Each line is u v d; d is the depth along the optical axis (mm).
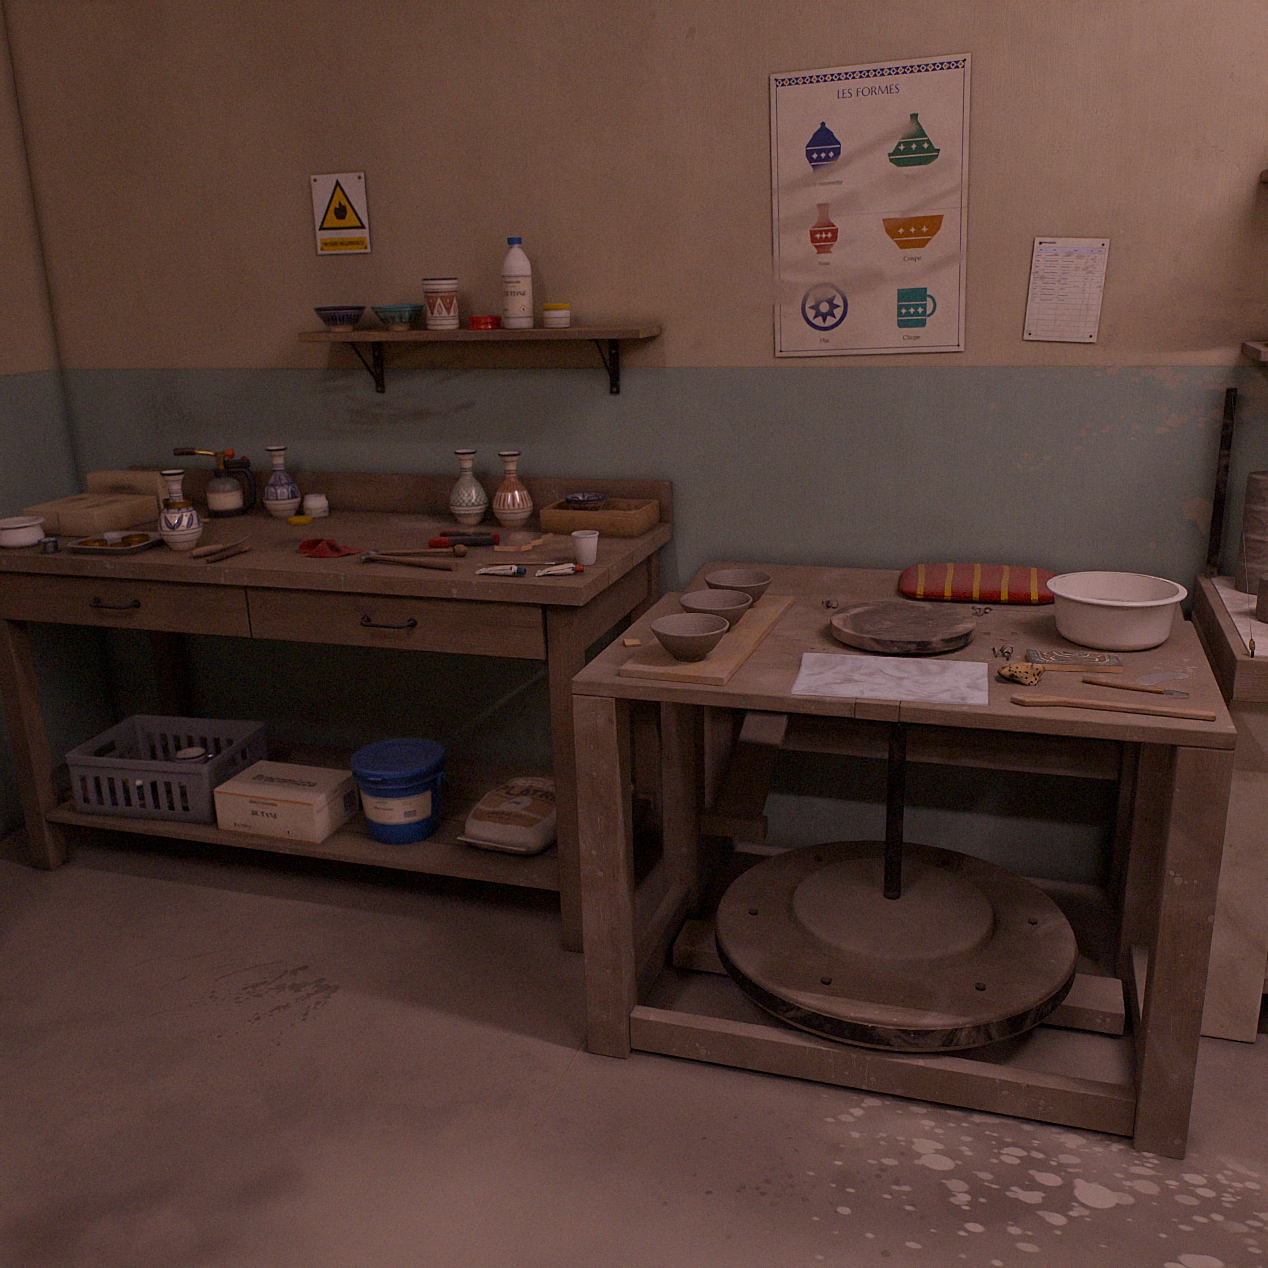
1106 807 2847
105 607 2750
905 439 2752
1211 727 1819
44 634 3426
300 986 2586
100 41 3099
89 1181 2042
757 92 2646
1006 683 2031
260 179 3069
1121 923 2491
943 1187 1974
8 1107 2232
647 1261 1844
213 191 3119
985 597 2582
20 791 3076
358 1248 1885
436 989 2561
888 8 2520
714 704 2048
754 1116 2151
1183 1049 1962
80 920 2880
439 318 2875
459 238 2950
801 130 2636
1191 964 1919
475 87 2834
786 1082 2238
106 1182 2039
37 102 3206
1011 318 2615
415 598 2537
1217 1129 2087
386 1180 2025
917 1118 2135
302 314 3140
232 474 3316
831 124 2613
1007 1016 2160
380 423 3154
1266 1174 1982
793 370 2787
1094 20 2413
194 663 3566
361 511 3218
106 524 3003
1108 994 2369
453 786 3175
